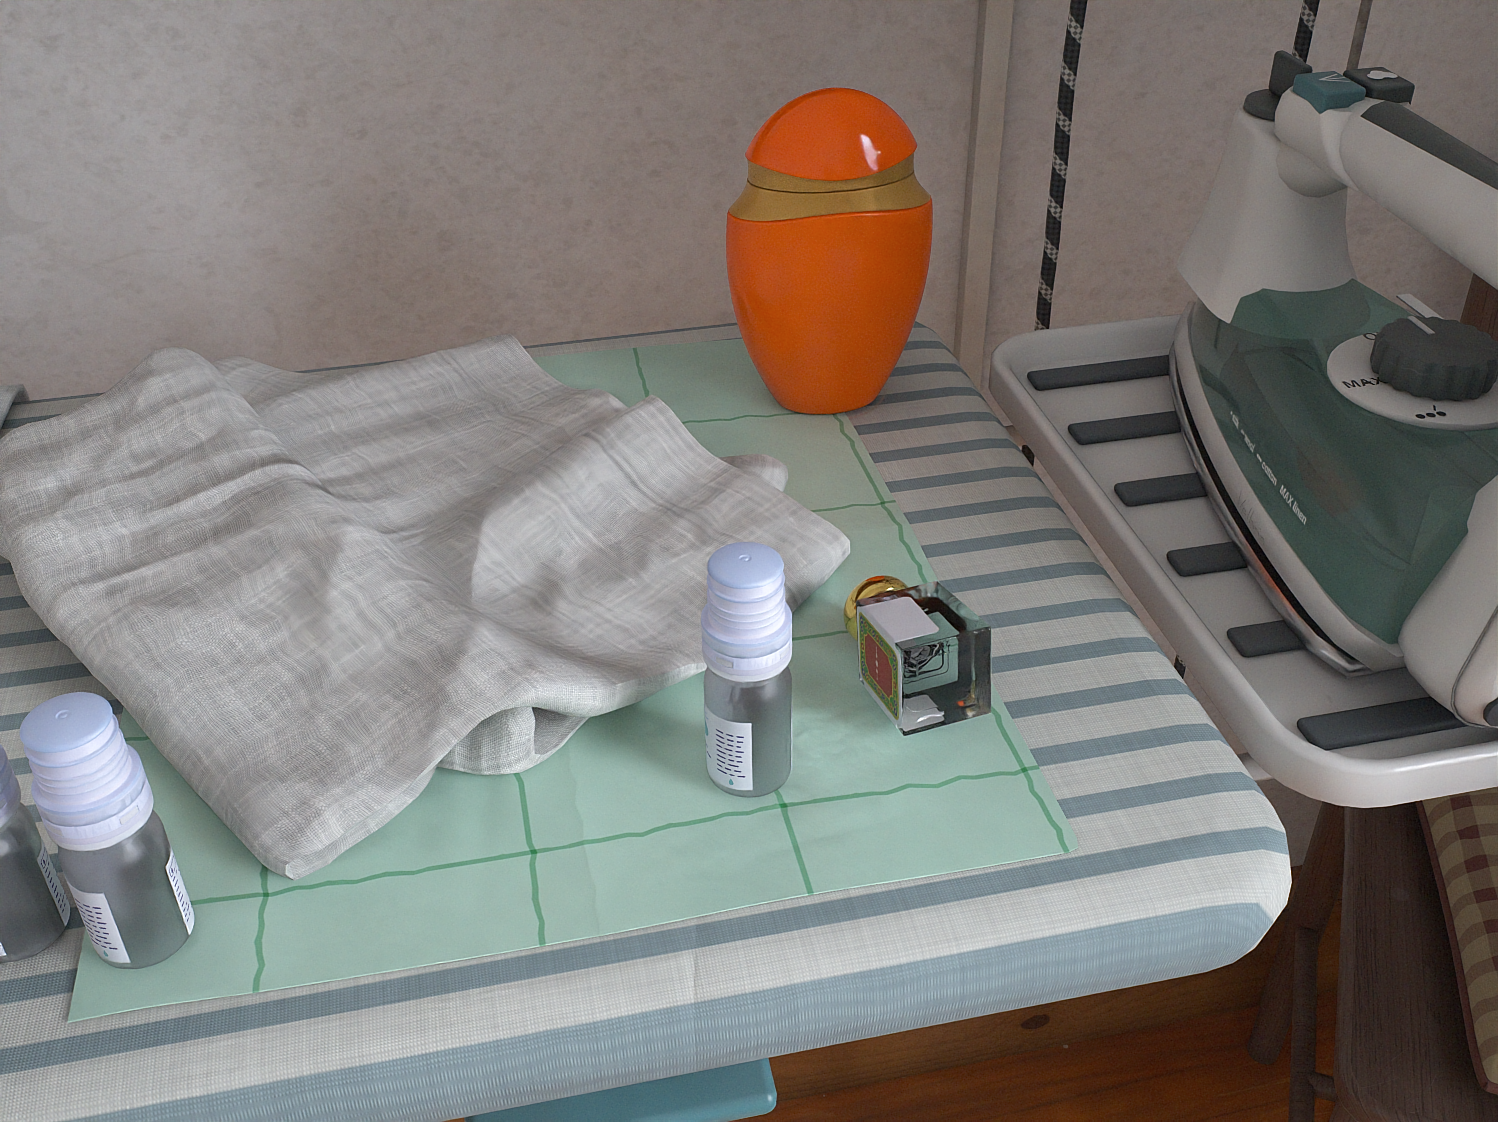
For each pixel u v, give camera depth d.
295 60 0.755
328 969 0.382
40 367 0.818
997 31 0.811
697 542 0.514
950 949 0.389
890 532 0.538
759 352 0.591
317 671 0.437
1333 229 0.566
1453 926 0.869
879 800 0.429
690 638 0.477
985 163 0.855
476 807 0.429
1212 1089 1.330
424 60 0.769
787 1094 1.320
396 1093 0.366
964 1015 0.400
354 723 0.421
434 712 0.412
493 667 0.420
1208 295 0.589
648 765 0.441
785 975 0.382
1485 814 0.910
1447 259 0.981
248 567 0.466
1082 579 0.517
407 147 0.792
